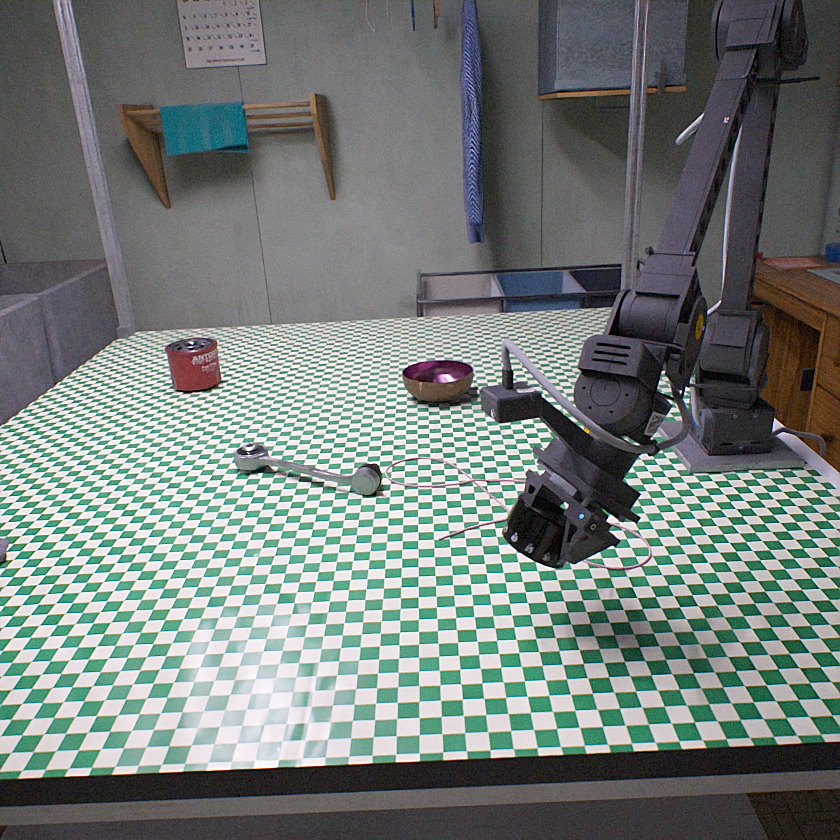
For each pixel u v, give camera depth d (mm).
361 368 1533
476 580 819
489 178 2739
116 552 910
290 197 2763
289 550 895
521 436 1174
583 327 1735
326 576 840
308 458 1137
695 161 752
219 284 2886
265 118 2502
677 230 722
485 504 976
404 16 2538
